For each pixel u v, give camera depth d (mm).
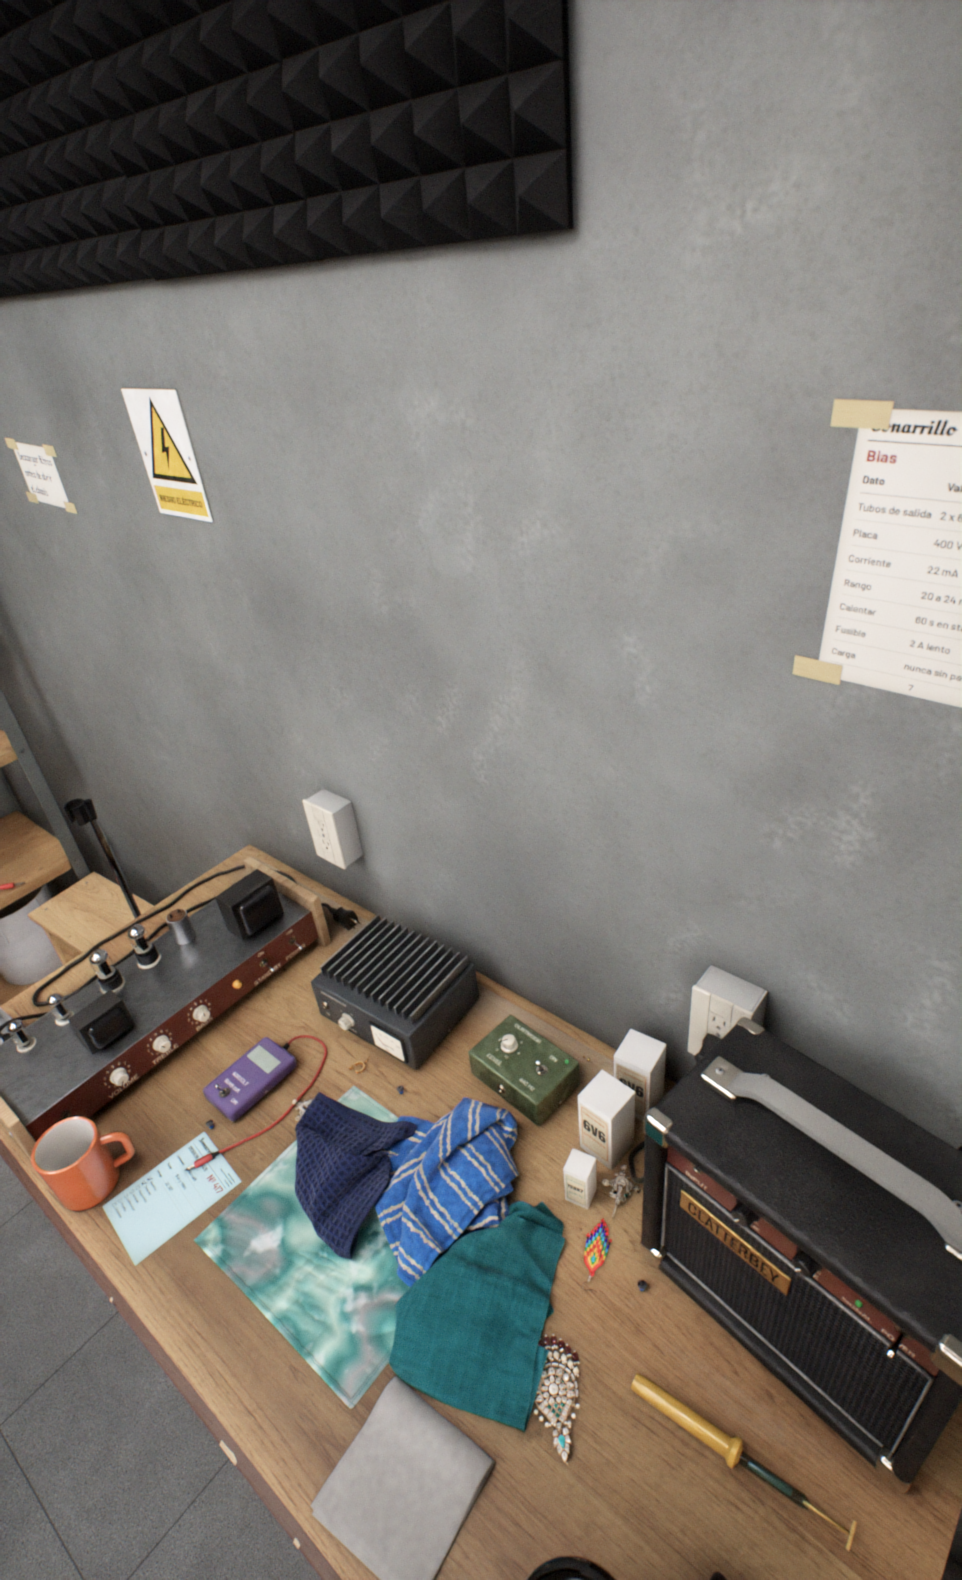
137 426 1173
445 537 892
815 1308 732
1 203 1092
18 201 1069
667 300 618
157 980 1272
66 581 1626
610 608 796
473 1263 931
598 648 830
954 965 744
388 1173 1031
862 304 540
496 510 827
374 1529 758
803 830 778
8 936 2257
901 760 680
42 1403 1586
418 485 879
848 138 502
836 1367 750
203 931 1355
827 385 577
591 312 661
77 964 1440
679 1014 1041
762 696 735
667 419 664
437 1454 796
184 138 821
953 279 503
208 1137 1125
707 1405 816
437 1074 1172
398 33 634
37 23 876
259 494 1071
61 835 2180
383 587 1002
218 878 1601
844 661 669
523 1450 802
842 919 801
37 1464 1505
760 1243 752
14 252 1139
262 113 735
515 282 691
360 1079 1179
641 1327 879
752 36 507
